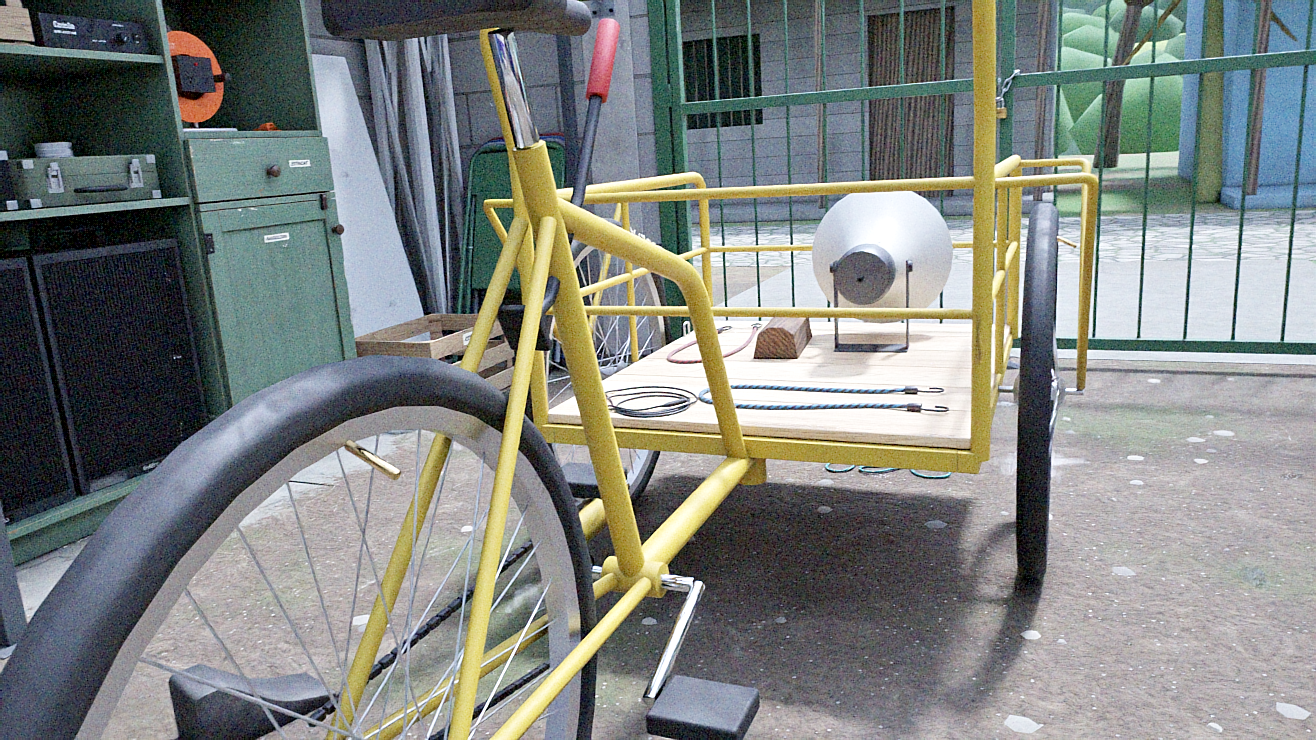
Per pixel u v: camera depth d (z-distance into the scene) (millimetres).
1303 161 8740
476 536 2043
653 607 1675
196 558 539
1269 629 1475
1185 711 1286
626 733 1317
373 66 3584
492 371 3392
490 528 768
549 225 880
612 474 1046
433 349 2904
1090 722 1275
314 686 1456
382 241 3490
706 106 3420
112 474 2265
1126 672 1385
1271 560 1701
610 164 3614
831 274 2097
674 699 958
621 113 3549
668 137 3492
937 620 1567
